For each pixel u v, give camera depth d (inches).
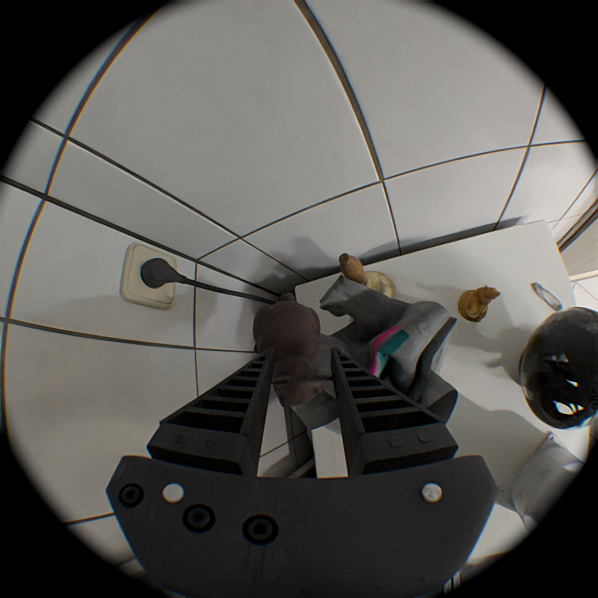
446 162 7.89
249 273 17.12
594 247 12.59
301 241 13.66
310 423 11.95
